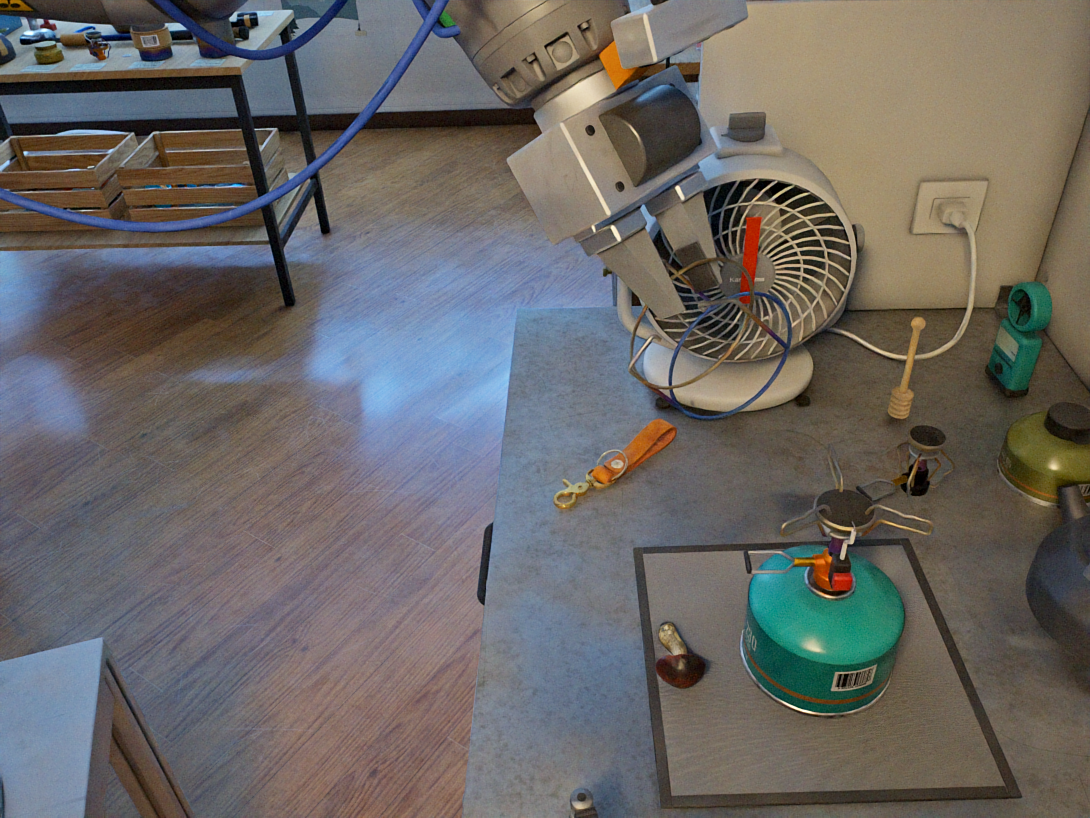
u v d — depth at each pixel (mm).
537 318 1086
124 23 522
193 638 1807
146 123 4001
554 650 703
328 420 2349
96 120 4007
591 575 762
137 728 1024
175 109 3969
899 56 897
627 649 701
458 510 2066
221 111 3968
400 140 3869
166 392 2477
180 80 2414
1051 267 1005
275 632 1811
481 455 2215
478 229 3178
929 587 734
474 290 2845
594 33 533
